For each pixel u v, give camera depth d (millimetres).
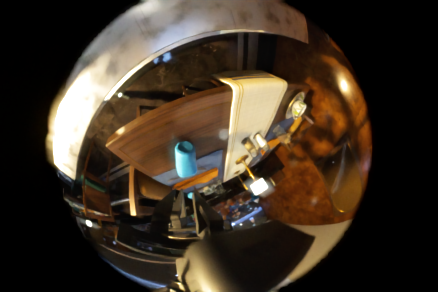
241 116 281
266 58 790
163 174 342
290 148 790
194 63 658
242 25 76
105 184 632
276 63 746
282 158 1362
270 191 1980
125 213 1898
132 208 267
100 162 798
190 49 539
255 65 851
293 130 642
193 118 217
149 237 50
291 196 1287
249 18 60
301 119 536
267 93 242
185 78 740
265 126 406
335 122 389
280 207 1677
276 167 1359
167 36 68
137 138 181
